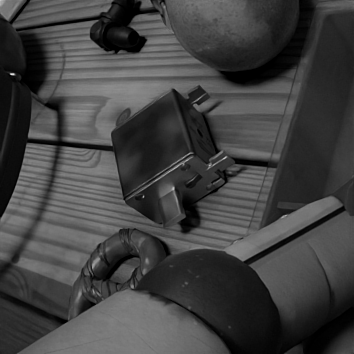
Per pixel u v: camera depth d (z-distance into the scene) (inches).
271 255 2.84
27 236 15.20
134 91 15.33
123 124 12.98
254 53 11.82
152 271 2.79
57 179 15.54
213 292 2.58
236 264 2.73
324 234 2.98
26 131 15.13
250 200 11.63
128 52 16.29
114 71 16.26
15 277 14.75
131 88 15.46
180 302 2.56
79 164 15.28
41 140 17.04
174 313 2.44
